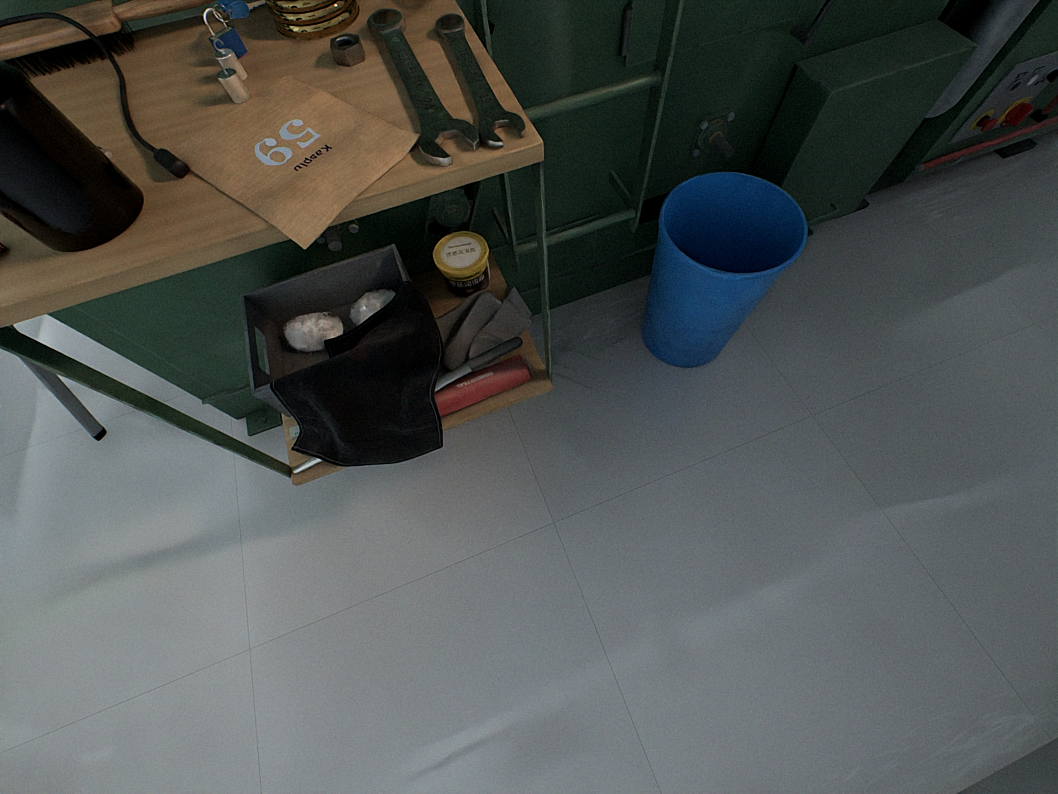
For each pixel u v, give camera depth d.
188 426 0.590
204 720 1.004
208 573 1.143
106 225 0.365
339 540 1.163
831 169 1.159
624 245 1.310
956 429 1.211
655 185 1.147
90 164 0.345
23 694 1.045
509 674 1.014
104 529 1.207
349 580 1.119
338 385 0.776
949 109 1.274
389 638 1.058
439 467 1.237
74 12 0.483
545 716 0.976
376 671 1.029
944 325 1.355
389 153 0.403
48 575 1.161
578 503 1.174
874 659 0.992
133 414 1.359
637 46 0.813
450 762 0.949
